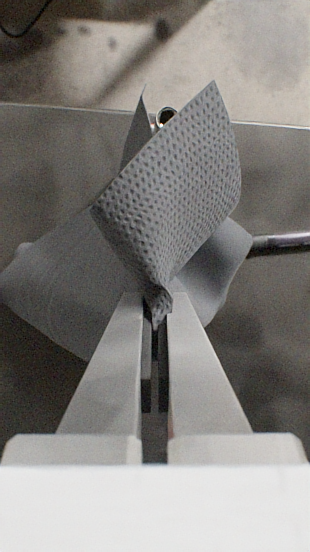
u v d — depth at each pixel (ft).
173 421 0.240
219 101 0.365
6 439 1.436
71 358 1.423
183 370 0.285
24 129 1.332
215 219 0.409
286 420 1.506
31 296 1.035
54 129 1.339
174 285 0.857
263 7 4.120
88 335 0.628
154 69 4.107
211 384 0.271
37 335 1.403
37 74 4.030
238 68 4.167
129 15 4.034
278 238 1.391
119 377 0.277
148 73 4.107
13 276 1.262
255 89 4.201
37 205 1.360
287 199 1.420
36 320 1.030
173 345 0.313
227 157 0.385
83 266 0.783
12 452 0.202
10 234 1.363
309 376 1.495
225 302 1.442
